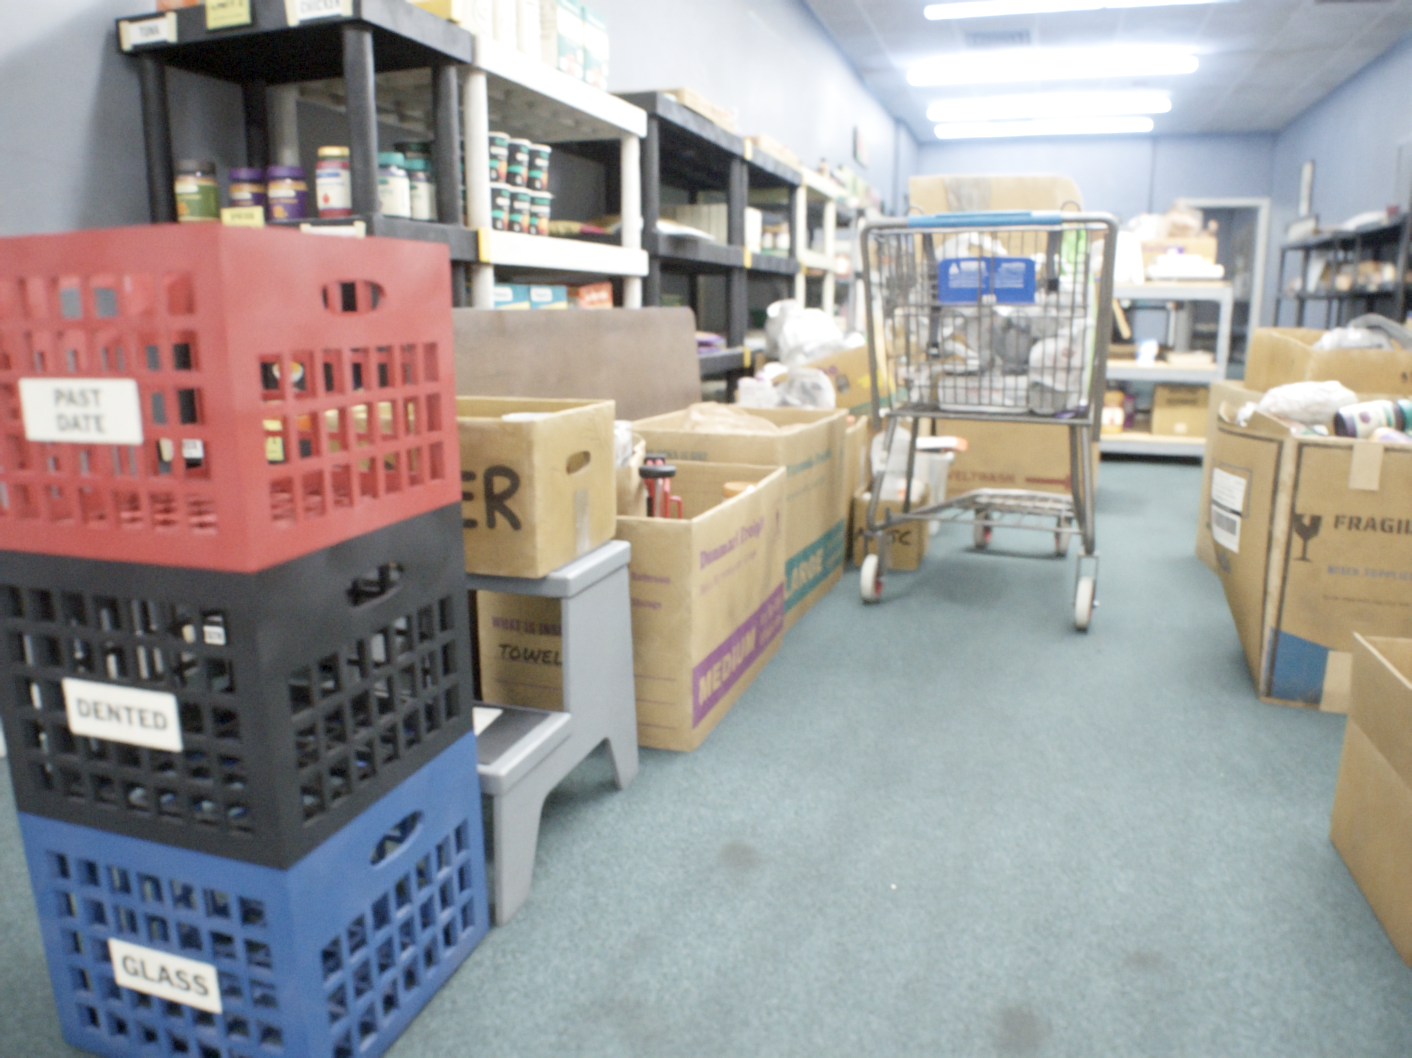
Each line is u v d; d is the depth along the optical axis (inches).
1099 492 166.10
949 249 94.41
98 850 36.54
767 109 242.83
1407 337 94.41
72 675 34.92
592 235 118.37
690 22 187.87
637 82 165.96
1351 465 70.62
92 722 35.07
